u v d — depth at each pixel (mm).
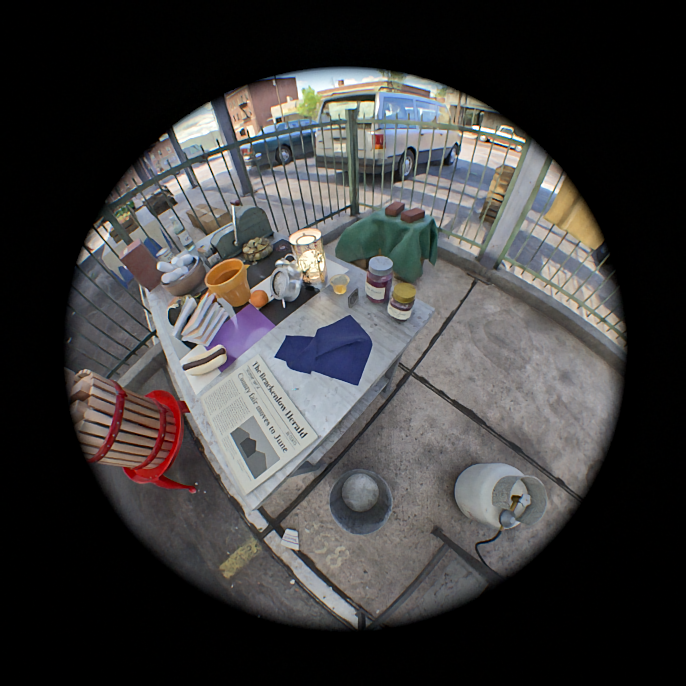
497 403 1148
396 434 1120
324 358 533
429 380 1279
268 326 608
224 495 978
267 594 684
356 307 623
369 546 820
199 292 742
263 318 628
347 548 821
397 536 835
